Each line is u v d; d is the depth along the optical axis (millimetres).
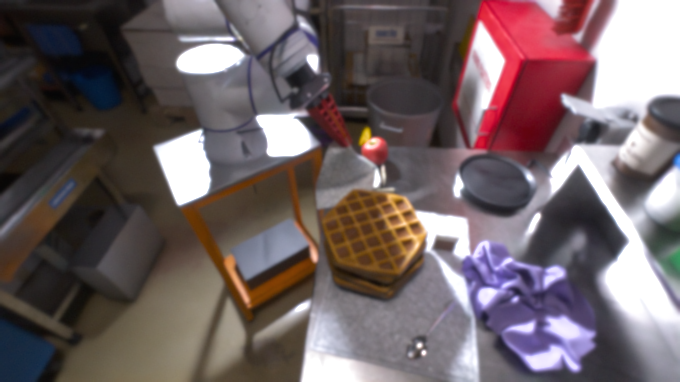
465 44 1685
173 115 2411
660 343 534
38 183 1177
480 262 600
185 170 931
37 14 2063
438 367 510
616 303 581
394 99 2040
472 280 549
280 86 787
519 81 795
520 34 850
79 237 1542
